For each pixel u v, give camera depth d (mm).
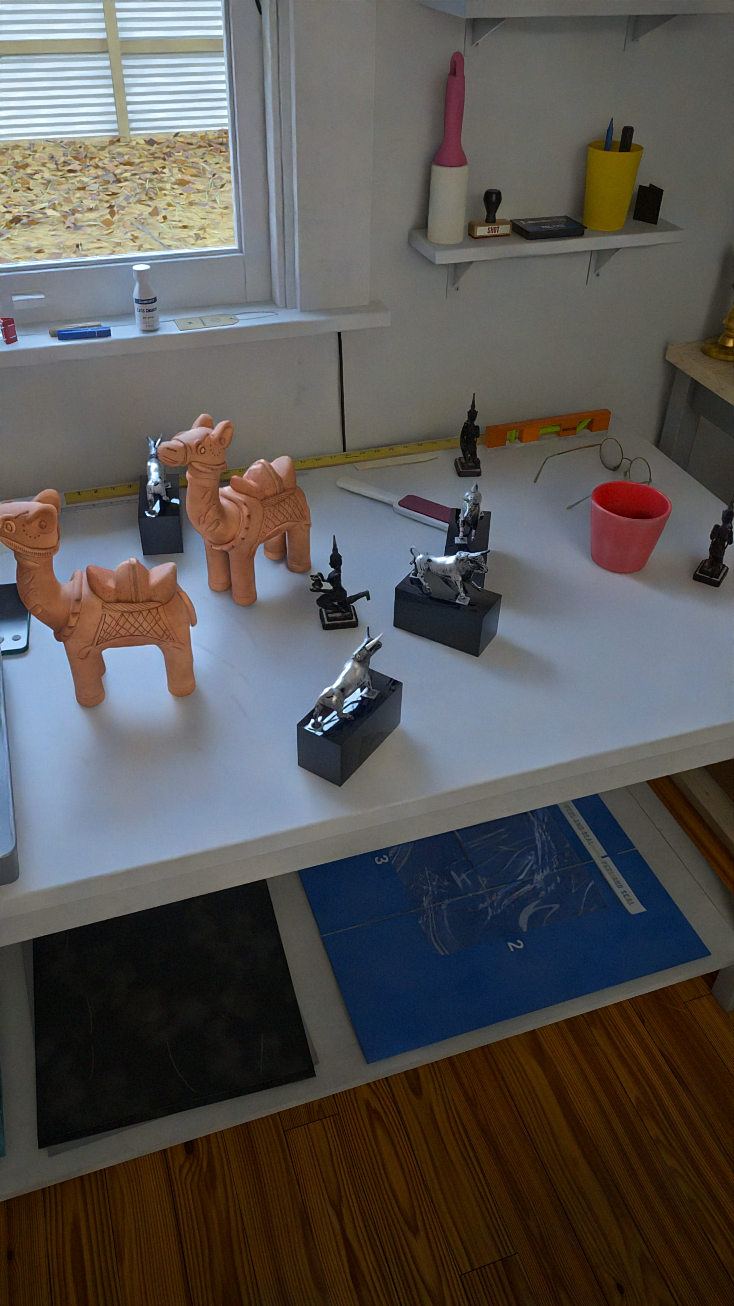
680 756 1174
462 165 1356
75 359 1359
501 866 1682
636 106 1456
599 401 1758
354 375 1569
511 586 1326
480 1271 1354
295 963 1535
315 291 1446
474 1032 1450
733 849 1930
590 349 1685
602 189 1427
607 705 1140
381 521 1452
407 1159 1470
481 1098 1545
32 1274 1341
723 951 1567
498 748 1080
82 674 1088
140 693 1141
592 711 1131
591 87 1417
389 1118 1517
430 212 1388
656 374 1763
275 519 1244
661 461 1618
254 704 1129
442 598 1196
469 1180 1448
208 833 978
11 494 1501
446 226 1384
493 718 1119
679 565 1375
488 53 1344
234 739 1084
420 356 1587
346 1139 1491
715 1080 1575
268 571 1343
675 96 1466
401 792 1026
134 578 1048
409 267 1491
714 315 1727
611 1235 1393
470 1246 1378
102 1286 1331
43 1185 1280
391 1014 1460
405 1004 1474
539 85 1392
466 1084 1562
